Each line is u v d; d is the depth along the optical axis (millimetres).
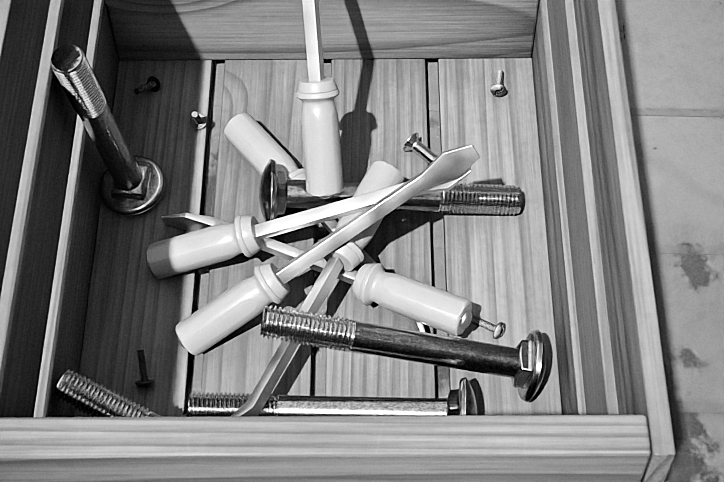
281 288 813
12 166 682
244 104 941
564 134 797
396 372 828
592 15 692
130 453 548
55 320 783
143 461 550
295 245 878
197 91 948
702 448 810
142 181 885
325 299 868
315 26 819
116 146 833
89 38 899
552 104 865
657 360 568
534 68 947
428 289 815
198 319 820
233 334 843
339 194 861
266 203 849
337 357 834
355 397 791
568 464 553
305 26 822
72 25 818
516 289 859
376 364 831
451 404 779
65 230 817
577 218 747
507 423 553
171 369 830
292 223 835
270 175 847
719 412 822
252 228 837
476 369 797
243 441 550
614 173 630
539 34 917
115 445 549
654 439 549
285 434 551
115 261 873
